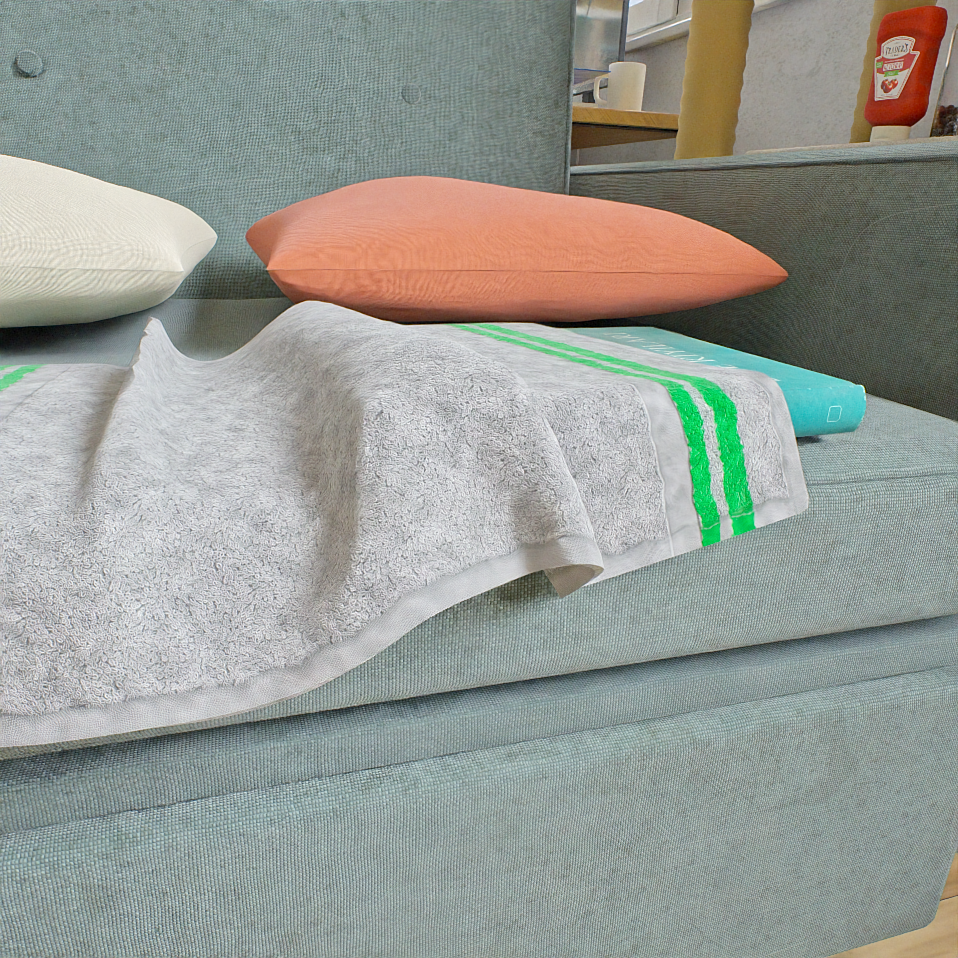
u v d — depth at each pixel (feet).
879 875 1.736
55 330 2.223
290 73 3.024
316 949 1.309
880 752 1.588
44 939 1.143
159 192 3.006
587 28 6.653
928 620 1.659
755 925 1.659
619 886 1.486
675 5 6.828
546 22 3.264
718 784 1.473
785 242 2.271
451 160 3.257
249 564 1.010
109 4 2.780
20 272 1.557
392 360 1.131
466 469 1.039
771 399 1.250
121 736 1.069
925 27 3.319
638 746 1.388
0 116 2.778
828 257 2.112
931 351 1.829
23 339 2.073
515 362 1.348
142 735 1.092
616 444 1.148
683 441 1.186
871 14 4.559
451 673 1.182
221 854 1.186
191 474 1.071
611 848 1.443
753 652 1.511
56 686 0.924
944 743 1.643
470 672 1.194
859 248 2.014
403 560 0.971
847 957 1.998
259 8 2.931
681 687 1.427
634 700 1.402
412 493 0.998
